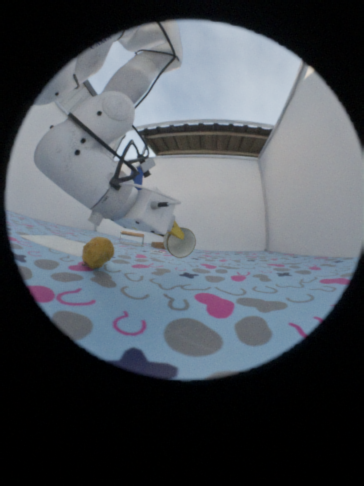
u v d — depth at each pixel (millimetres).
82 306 69
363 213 140
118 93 109
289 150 611
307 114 370
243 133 1303
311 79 228
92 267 175
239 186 1090
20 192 364
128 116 127
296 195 571
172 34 115
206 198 1097
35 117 345
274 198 847
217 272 298
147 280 197
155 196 159
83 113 86
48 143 65
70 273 124
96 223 130
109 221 1159
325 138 299
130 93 181
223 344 55
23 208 390
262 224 945
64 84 74
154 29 105
